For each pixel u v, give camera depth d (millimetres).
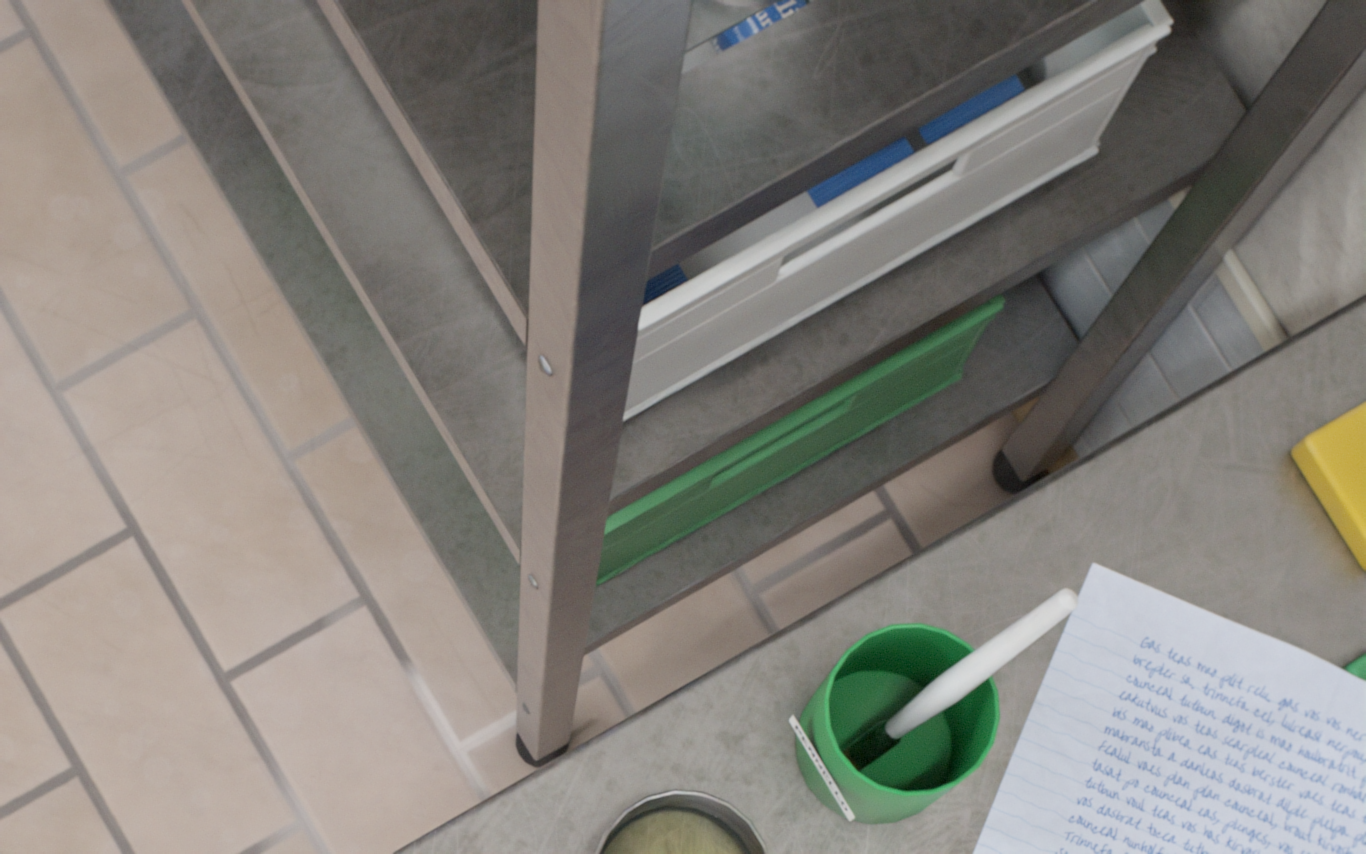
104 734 1949
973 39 969
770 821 1037
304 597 1961
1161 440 1054
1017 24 969
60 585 1961
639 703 1953
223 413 1976
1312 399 1057
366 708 1952
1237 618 1047
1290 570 1049
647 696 1954
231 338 1982
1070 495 1052
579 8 652
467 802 1945
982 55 968
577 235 799
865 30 969
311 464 1972
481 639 1958
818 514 1749
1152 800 1039
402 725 1951
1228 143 1332
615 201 781
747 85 966
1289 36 1306
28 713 1950
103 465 1971
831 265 1266
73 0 2011
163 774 1946
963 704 1000
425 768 1947
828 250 1241
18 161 1997
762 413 1344
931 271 1351
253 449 1973
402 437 1749
